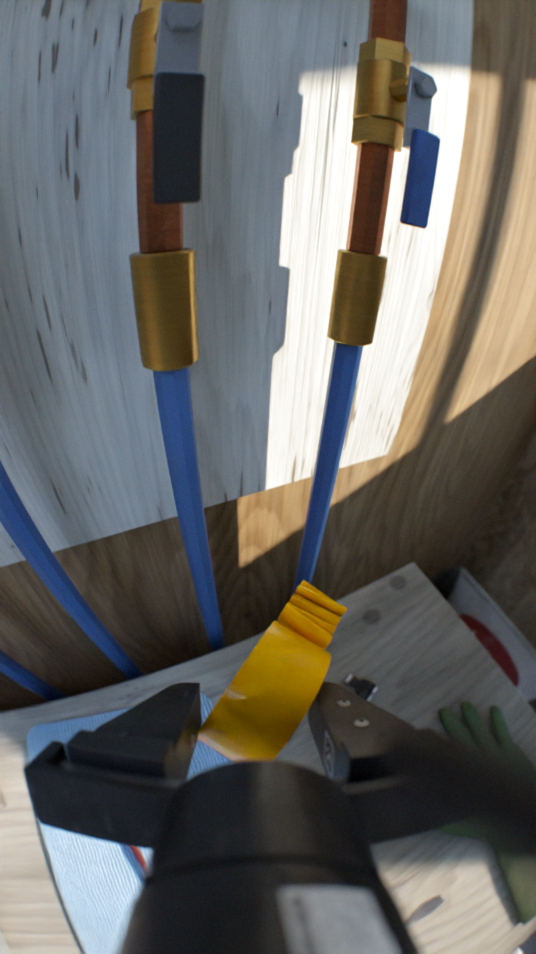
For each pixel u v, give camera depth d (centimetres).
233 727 13.8
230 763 7.5
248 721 13.7
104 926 11.6
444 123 16.8
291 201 18.4
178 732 11.1
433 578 101.6
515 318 39.2
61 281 15.7
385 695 32.8
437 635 38.2
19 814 18.4
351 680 33.2
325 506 32.4
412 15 9.0
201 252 18.5
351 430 35.5
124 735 9.5
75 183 12.5
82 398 20.9
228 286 20.8
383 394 34.2
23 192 11.4
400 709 31.5
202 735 14.4
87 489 25.5
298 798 6.1
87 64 7.7
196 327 17.0
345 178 18.4
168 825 5.5
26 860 14.8
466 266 30.0
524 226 29.1
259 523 41.6
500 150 21.2
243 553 44.1
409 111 10.5
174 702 13.8
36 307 15.9
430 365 37.5
